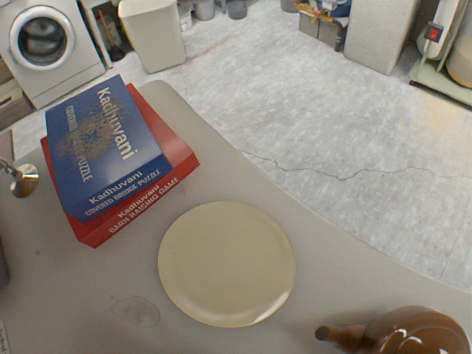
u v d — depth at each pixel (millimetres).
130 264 223
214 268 238
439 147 1134
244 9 2231
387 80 1612
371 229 809
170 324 156
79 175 255
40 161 326
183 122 485
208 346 138
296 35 2069
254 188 373
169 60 1638
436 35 1295
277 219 327
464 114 1308
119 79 441
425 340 93
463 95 1337
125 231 269
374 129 1277
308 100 1472
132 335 124
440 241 705
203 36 2026
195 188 363
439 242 702
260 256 261
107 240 246
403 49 1868
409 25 1656
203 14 2187
